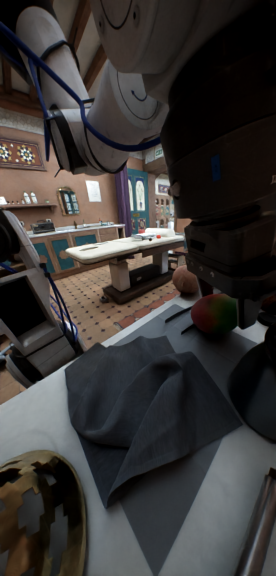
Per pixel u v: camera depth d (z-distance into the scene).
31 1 0.155
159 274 2.252
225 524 0.075
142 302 1.758
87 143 0.178
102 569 0.064
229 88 0.058
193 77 0.066
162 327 0.238
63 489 0.079
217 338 0.209
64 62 0.186
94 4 0.056
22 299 0.312
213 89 0.060
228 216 0.108
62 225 2.710
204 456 0.102
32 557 0.051
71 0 0.941
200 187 0.090
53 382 0.161
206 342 0.204
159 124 0.133
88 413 0.117
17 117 1.745
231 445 0.107
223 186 0.084
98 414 0.126
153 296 1.873
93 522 0.078
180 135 0.079
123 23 0.053
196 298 0.315
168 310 0.280
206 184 0.087
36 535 0.056
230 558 0.065
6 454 0.105
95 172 0.237
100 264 3.162
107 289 1.911
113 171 0.229
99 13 0.057
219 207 0.092
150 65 0.064
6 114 1.668
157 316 0.265
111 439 0.104
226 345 0.197
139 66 0.063
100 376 0.153
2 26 0.109
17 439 0.114
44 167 2.163
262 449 0.102
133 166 3.216
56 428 0.122
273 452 0.100
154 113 0.130
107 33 0.060
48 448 0.109
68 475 0.088
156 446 0.091
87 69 1.502
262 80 0.055
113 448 0.108
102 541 0.072
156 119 0.131
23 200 2.163
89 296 1.968
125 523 0.077
